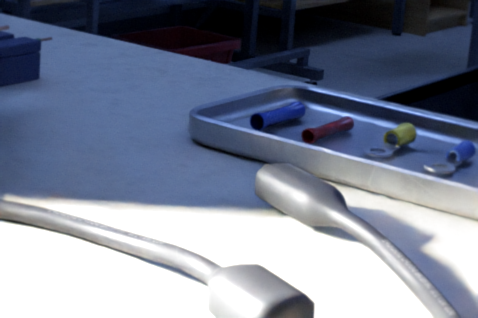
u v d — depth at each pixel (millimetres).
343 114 443
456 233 337
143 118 428
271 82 499
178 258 281
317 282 294
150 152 389
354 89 4575
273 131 415
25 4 3107
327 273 300
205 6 5485
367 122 436
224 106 422
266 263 304
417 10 5774
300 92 453
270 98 446
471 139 417
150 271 292
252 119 413
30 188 345
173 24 5233
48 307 267
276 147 382
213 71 510
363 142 410
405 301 287
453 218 349
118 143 396
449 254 320
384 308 282
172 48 4566
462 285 299
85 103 442
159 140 403
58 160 372
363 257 313
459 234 336
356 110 441
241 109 431
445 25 6018
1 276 282
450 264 313
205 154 392
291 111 425
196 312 271
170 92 468
